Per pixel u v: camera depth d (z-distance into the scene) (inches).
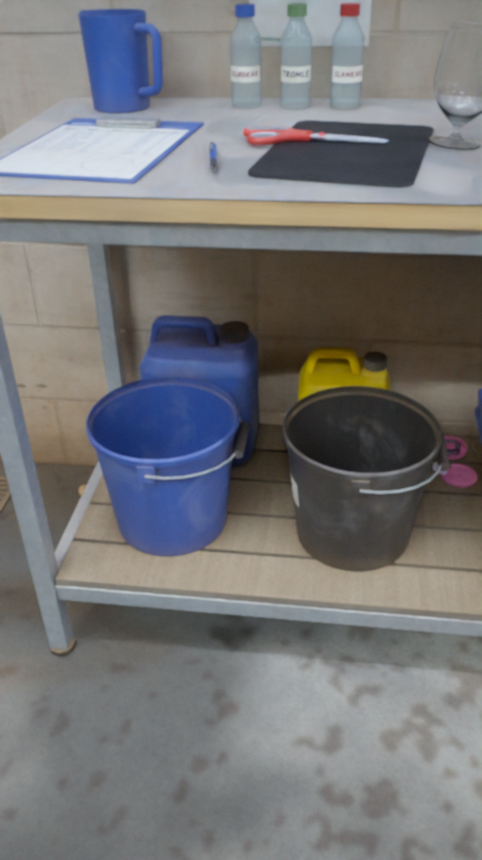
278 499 59.77
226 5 51.60
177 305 65.15
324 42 51.97
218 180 37.59
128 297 65.33
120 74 49.09
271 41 52.36
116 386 67.53
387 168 38.09
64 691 54.65
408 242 35.77
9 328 68.71
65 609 56.04
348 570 53.03
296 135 42.49
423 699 53.50
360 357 65.73
